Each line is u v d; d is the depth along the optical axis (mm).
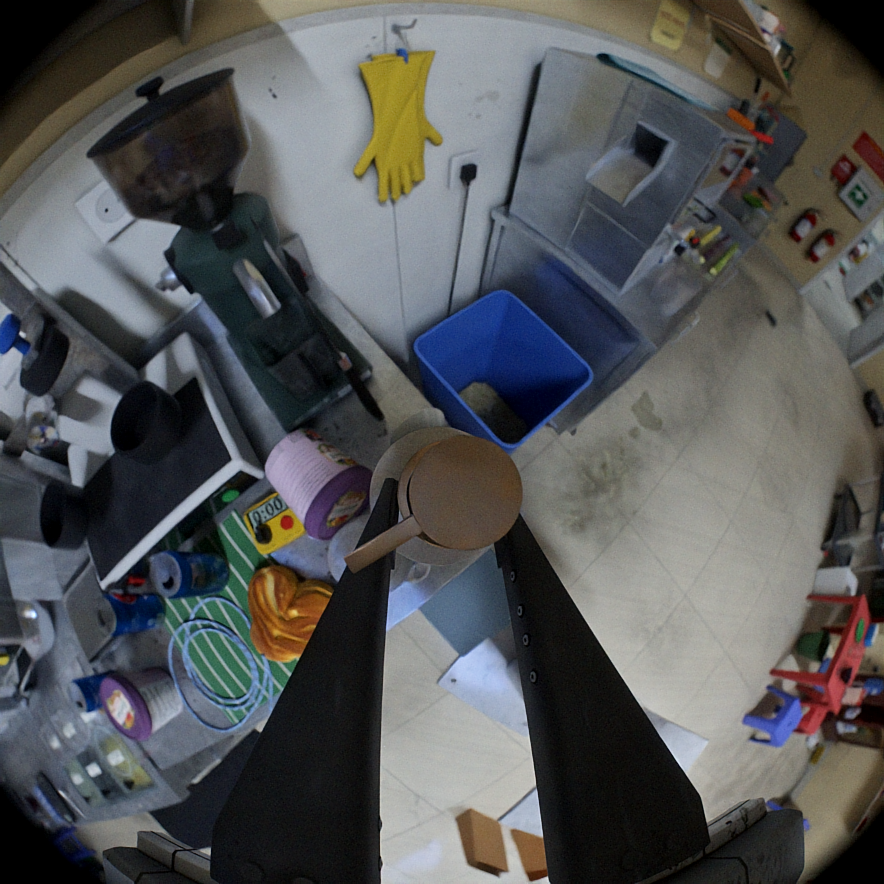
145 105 109
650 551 1301
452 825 852
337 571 299
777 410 1616
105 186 183
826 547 1265
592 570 1268
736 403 1590
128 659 335
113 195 202
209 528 431
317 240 544
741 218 1005
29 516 227
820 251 1602
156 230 300
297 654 354
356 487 390
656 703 1072
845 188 935
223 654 372
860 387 1910
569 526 1320
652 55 428
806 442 1566
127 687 243
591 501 1357
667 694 1084
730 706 1034
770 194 1170
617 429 1471
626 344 752
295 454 379
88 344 209
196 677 347
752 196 926
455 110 449
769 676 1073
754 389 1643
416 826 841
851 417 1734
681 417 1520
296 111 300
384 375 526
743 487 1424
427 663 1122
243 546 427
